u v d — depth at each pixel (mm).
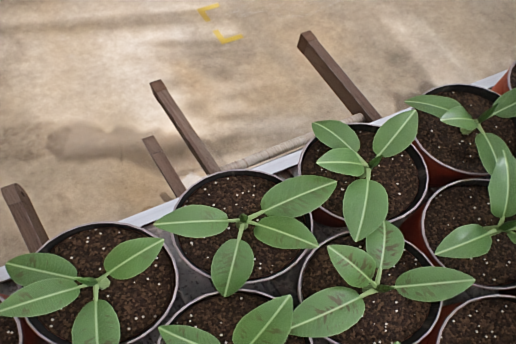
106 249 570
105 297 547
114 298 547
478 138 629
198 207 532
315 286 576
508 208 568
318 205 551
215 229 530
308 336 489
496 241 620
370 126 659
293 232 499
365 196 566
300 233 494
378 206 556
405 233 695
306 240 488
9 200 874
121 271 502
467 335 568
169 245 720
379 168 648
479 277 600
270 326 464
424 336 548
